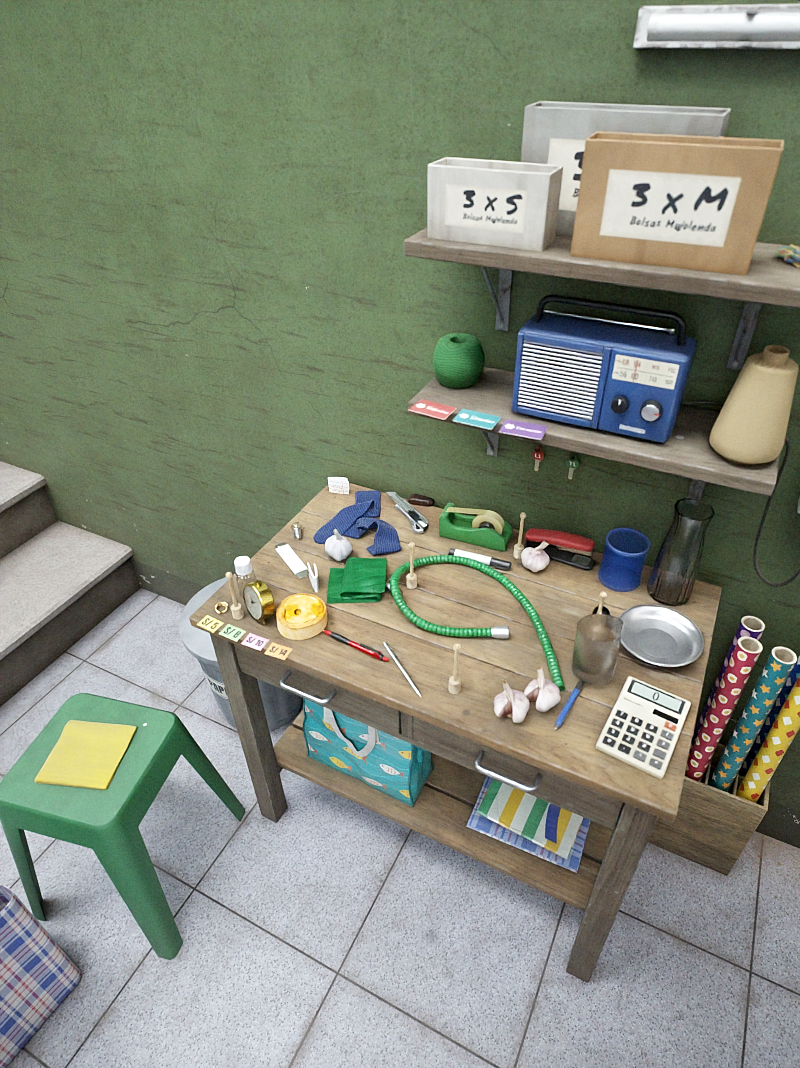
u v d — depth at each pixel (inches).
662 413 39.91
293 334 57.58
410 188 45.88
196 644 67.64
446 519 56.03
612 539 54.67
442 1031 54.05
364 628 49.11
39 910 59.96
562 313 42.14
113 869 51.87
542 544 52.56
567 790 42.68
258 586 48.32
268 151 49.06
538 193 35.85
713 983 56.40
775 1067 51.91
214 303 59.62
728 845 60.64
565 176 38.04
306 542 57.06
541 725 42.31
